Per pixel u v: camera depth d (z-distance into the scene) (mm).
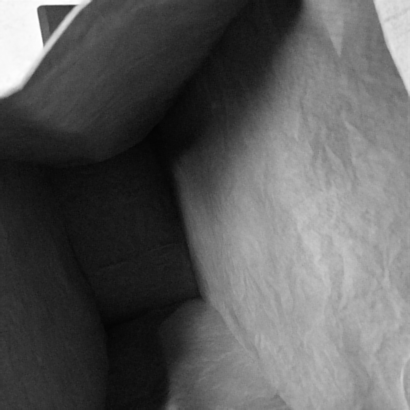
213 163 176
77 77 54
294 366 160
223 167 164
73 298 272
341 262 95
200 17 78
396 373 73
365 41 51
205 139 175
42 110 51
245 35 98
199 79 154
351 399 107
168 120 271
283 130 103
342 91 67
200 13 75
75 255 361
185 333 313
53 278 251
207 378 237
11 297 160
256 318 191
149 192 382
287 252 122
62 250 308
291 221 114
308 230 106
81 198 357
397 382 73
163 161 370
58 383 176
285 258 124
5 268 165
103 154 277
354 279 89
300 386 156
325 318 111
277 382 195
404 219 66
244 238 161
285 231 119
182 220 373
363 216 80
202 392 221
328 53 66
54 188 346
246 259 173
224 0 77
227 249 206
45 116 56
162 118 282
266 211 135
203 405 204
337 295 98
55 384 168
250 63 104
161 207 391
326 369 125
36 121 58
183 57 116
